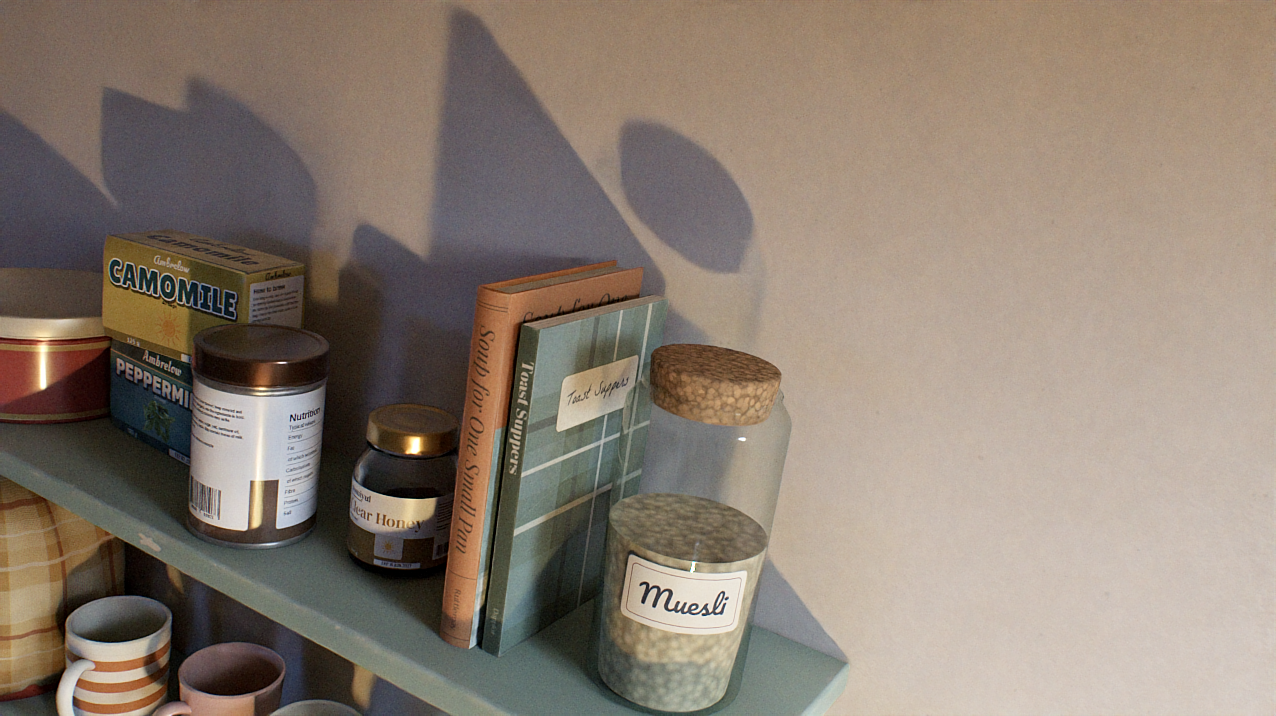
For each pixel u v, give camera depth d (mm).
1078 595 626
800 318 686
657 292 736
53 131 1050
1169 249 573
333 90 856
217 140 933
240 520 727
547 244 775
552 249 774
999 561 646
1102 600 619
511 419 616
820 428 691
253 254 847
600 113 736
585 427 667
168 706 860
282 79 882
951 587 664
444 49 794
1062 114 589
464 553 640
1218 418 574
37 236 1091
